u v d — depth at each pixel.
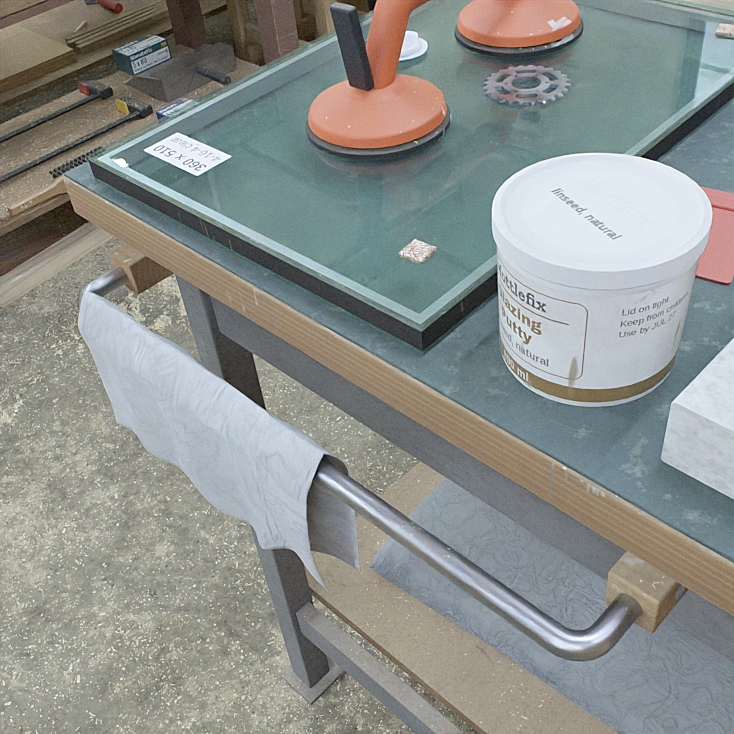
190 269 0.681
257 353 0.820
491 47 0.797
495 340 0.555
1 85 2.436
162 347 0.671
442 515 1.222
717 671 1.032
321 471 0.580
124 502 1.621
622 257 0.443
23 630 1.443
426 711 1.070
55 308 2.073
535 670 1.068
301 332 0.608
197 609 1.441
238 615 1.425
